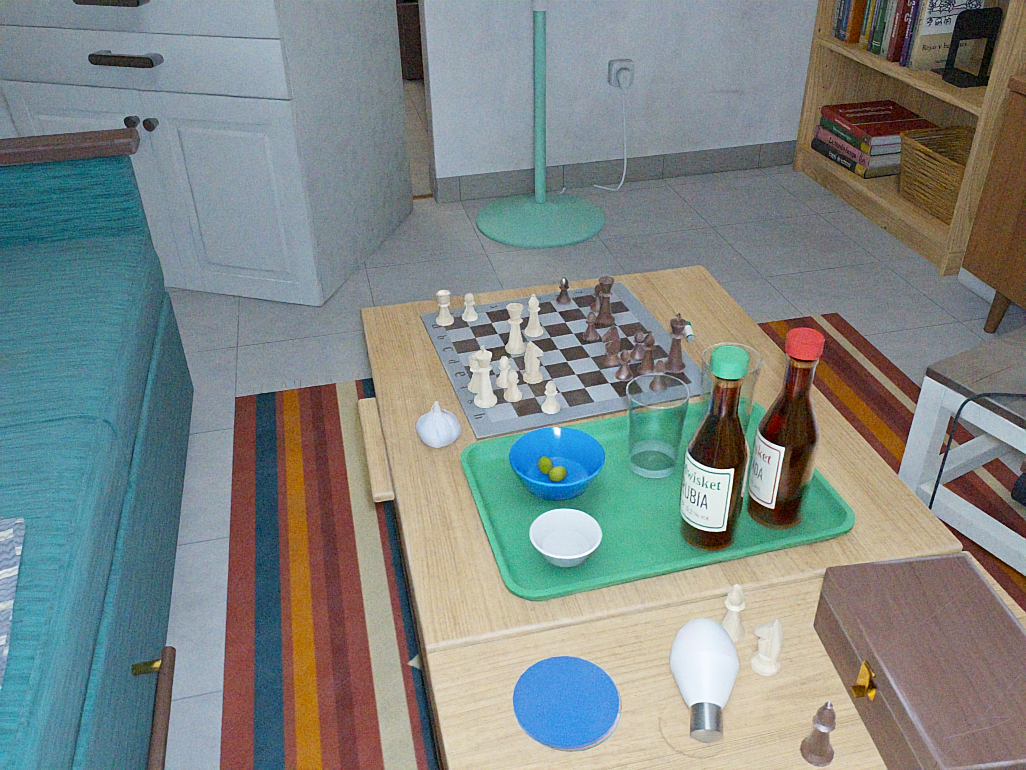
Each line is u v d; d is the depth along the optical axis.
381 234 2.575
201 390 1.983
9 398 1.186
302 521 1.616
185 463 1.638
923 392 1.281
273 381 2.006
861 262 2.415
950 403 1.249
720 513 0.890
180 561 1.547
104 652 1.011
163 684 1.079
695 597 0.881
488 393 1.141
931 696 0.692
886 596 0.776
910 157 2.456
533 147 2.805
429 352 1.268
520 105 2.727
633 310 1.344
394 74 2.512
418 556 0.934
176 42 2.008
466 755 0.744
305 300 2.283
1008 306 2.049
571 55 2.681
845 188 2.738
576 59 2.691
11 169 1.568
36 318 1.360
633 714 0.772
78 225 1.639
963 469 1.396
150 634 1.218
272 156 2.096
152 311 1.515
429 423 1.062
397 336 1.307
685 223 2.654
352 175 2.349
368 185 2.449
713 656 0.753
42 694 0.822
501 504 0.990
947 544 0.930
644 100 2.804
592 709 0.760
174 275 2.364
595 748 0.746
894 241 2.516
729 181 2.917
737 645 0.830
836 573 0.799
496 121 2.737
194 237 2.286
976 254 2.013
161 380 1.532
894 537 0.940
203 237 2.271
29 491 1.029
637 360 1.227
